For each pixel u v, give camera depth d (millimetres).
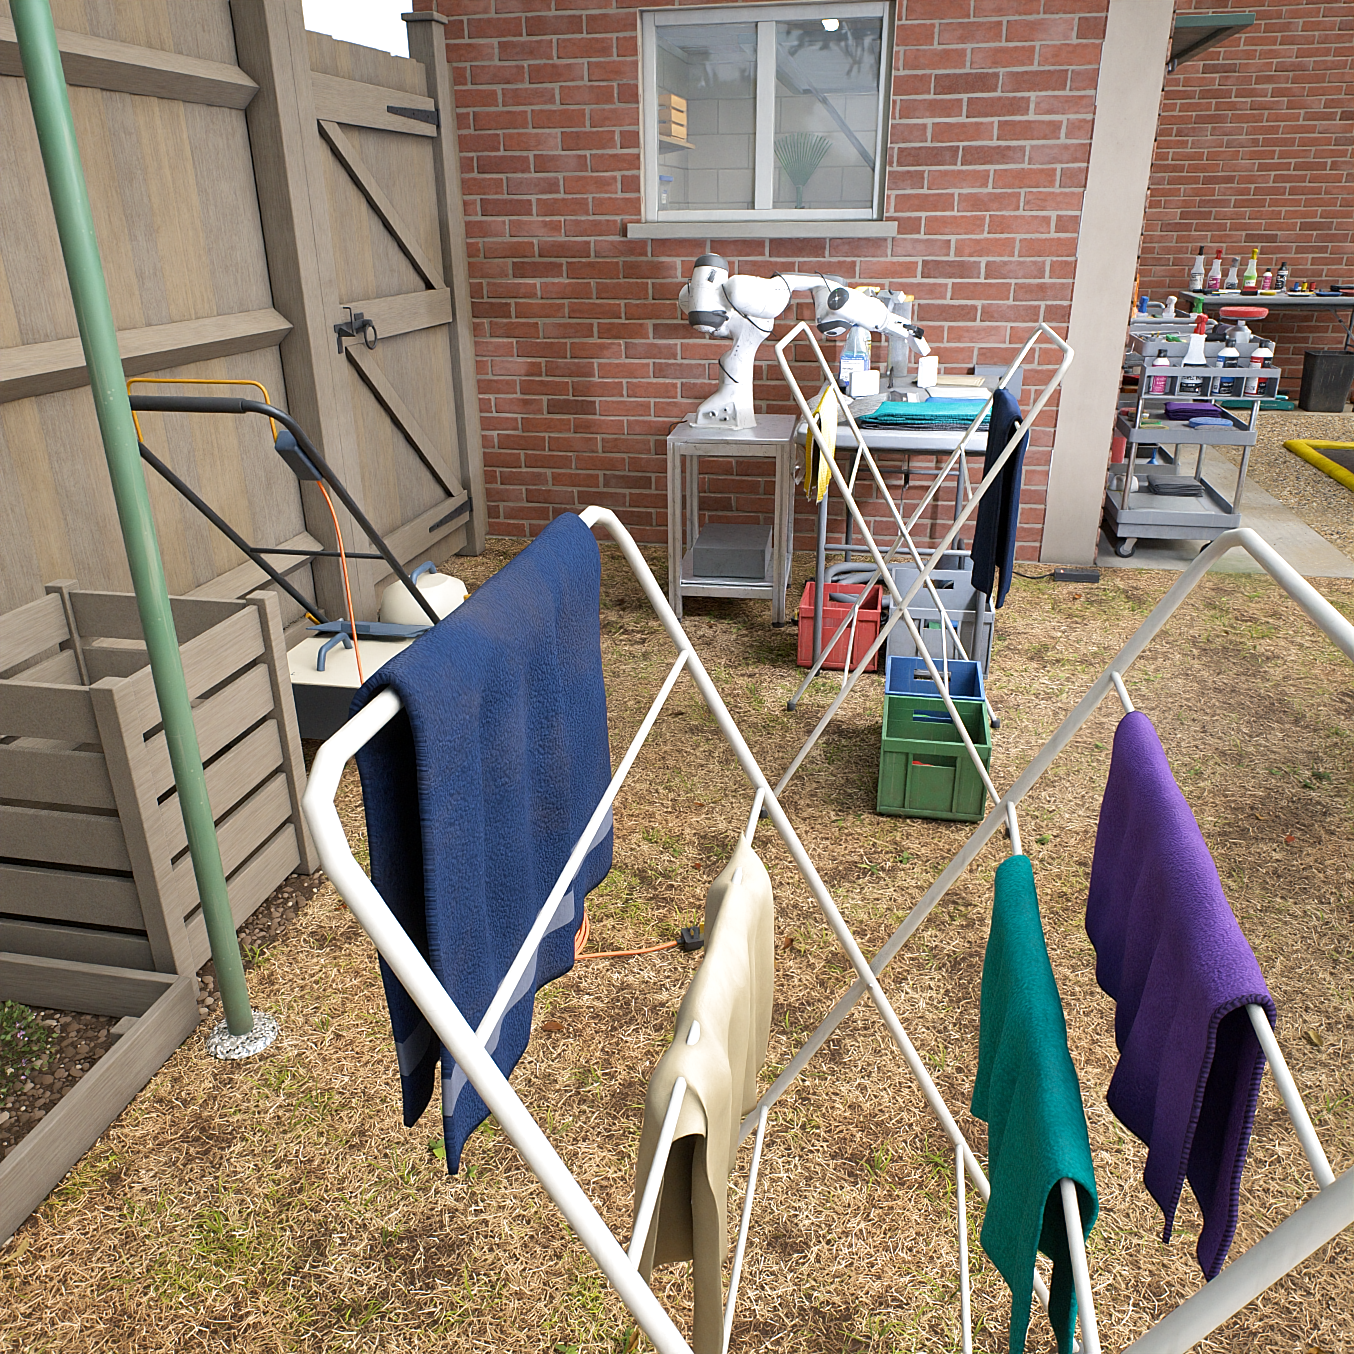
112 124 2466
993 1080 833
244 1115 1722
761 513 4512
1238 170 7528
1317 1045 1843
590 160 4118
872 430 2985
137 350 2520
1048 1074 730
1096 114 3739
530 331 4409
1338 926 2144
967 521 4358
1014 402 2391
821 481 2366
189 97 2692
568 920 888
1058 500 4254
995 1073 830
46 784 1828
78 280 1389
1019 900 917
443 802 651
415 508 4002
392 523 3828
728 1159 838
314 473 2248
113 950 1948
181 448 2777
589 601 916
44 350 2289
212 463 2903
